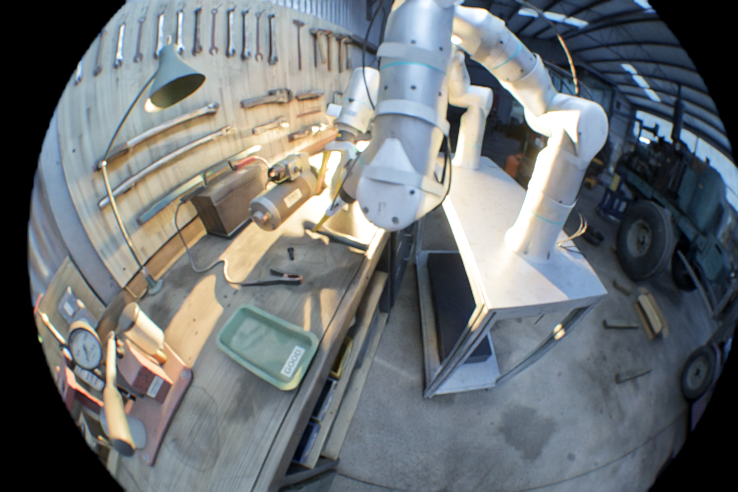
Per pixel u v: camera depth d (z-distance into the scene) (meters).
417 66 0.212
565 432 0.662
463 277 1.375
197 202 0.521
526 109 0.400
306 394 0.288
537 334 1.249
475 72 8.801
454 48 0.469
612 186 2.338
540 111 0.348
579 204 2.955
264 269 0.505
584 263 0.482
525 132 5.215
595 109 0.228
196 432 0.180
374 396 1.018
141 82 0.199
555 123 0.323
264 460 0.185
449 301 1.231
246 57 0.532
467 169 1.006
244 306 0.375
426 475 0.652
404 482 0.627
